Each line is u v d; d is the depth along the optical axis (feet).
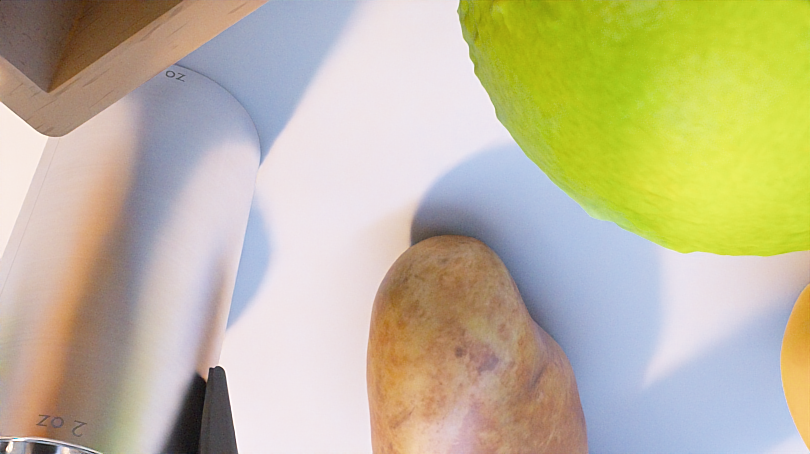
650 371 1.149
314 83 0.935
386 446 1.003
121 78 0.689
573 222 1.022
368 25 0.896
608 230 1.026
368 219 1.032
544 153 0.651
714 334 1.109
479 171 0.988
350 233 1.044
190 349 0.787
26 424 0.694
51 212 0.822
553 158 0.647
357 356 1.157
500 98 0.656
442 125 0.957
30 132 0.984
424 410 0.964
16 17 0.710
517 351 0.969
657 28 0.553
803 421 0.948
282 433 1.247
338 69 0.925
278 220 1.038
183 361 0.776
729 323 1.098
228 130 0.921
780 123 0.558
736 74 0.549
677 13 0.547
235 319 1.129
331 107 0.950
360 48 0.910
